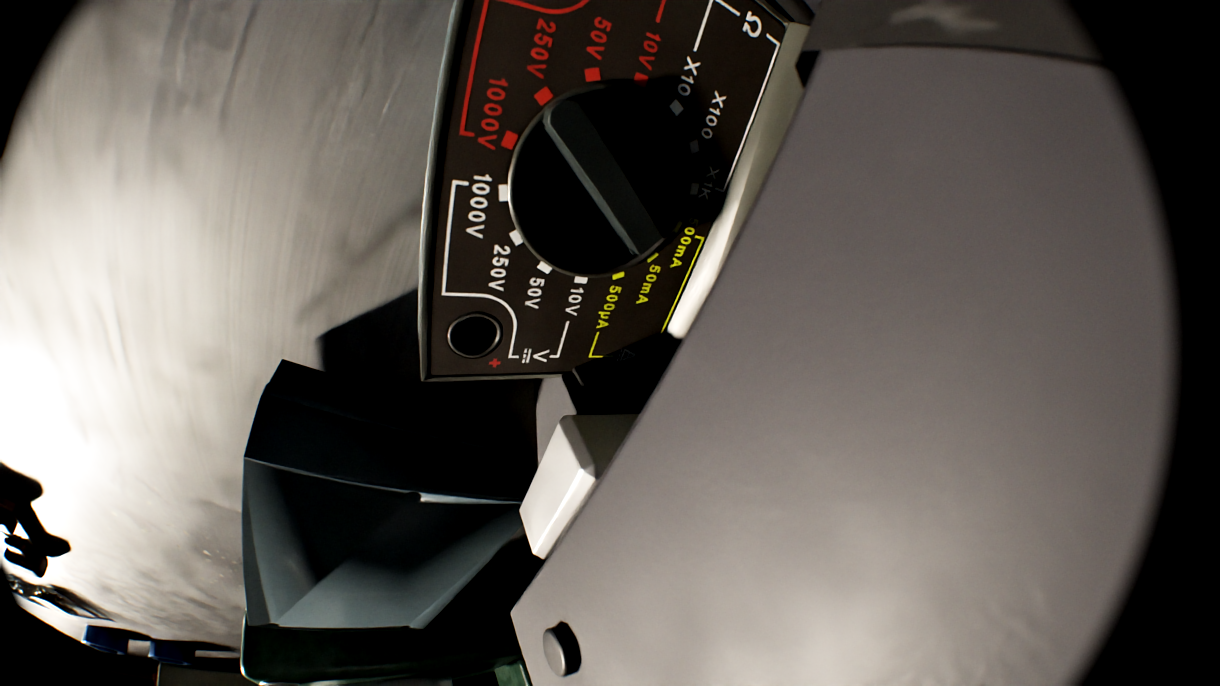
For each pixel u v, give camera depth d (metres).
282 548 0.057
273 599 0.066
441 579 0.088
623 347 0.061
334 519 0.059
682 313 0.059
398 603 0.089
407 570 0.079
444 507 0.069
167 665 0.152
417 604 0.094
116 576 0.078
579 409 0.054
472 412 0.094
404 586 0.084
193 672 0.167
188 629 0.131
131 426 0.053
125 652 0.108
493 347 0.051
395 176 0.052
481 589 0.196
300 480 0.050
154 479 0.064
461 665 0.160
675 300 0.058
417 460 0.068
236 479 0.077
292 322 0.060
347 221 0.054
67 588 0.066
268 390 0.053
